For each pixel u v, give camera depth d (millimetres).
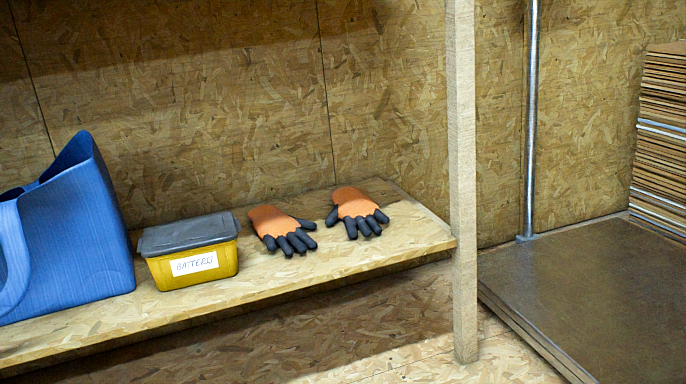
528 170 1580
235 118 1353
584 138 1732
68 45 1184
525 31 1539
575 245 1553
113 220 1021
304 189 1475
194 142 1339
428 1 1418
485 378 1221
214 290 1058
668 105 1570
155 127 1298
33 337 971
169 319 998
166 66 1262
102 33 1198
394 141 1516
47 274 1030
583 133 1724
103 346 1433
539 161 1703
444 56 1483
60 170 1134
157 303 1035
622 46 1665
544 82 1615
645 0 1638
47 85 1196
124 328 975
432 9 1428
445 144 1573
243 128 1367
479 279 1441
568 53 1609
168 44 1249
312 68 1375
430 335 1376
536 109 1515
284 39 1330
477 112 1573
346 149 1477
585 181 1791
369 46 1405
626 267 1426
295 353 1363
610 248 1520
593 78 1668
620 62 1682
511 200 1717
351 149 1482
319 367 1307
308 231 1253
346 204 1287
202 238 1053
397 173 1552
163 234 1083
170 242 1047
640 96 1649
